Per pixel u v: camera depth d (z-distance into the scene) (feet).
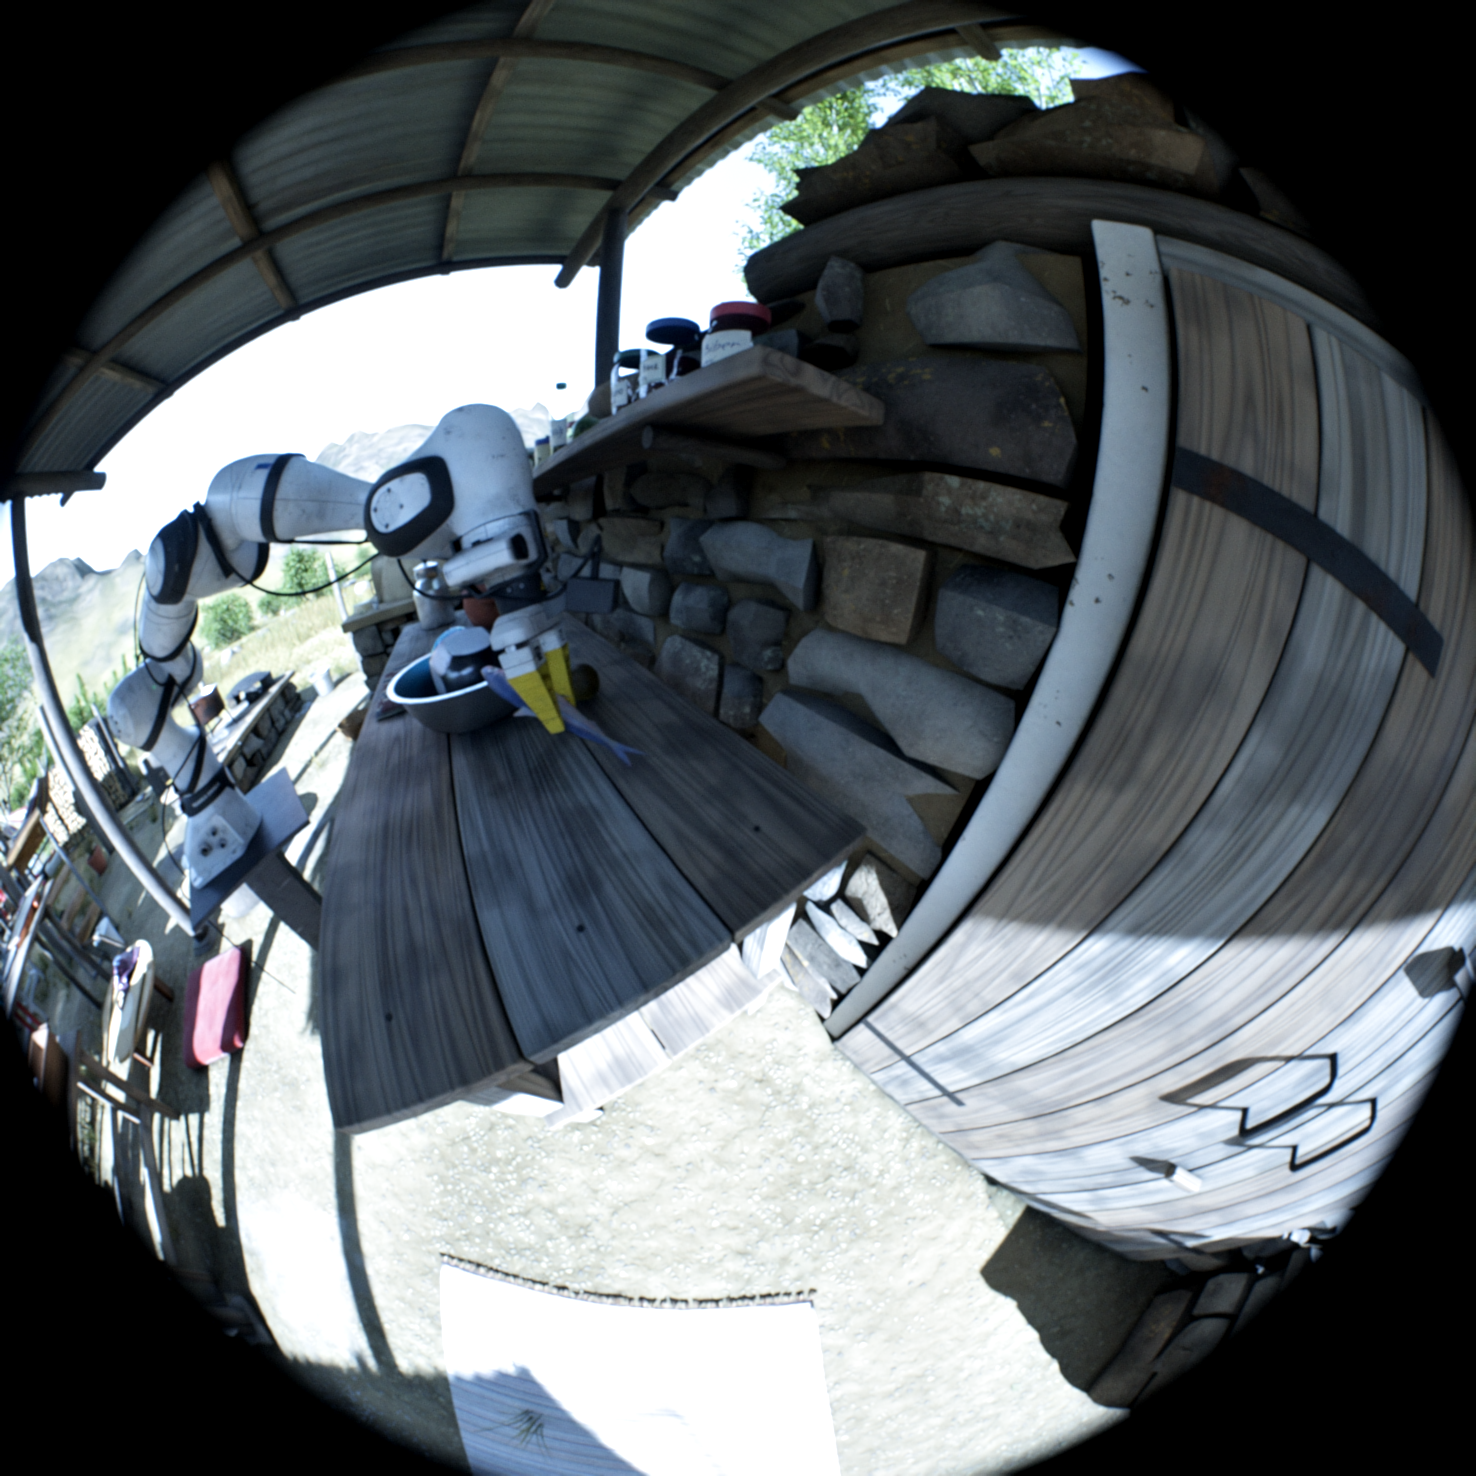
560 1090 1.605
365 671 6.320
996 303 0.480
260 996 1.646
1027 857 1.021
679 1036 2.011
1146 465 0.443
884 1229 1.249
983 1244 0.876
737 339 0.789
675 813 1.508
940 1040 1.581
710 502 1.760
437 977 0.817
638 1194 1.564
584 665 2.129
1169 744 0.584
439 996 0.771
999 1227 0.964
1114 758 0.727
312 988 2.119
